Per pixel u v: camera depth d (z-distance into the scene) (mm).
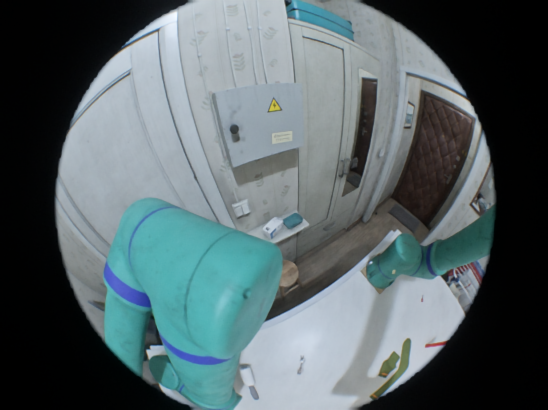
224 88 365
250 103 360
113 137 238
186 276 75
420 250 373
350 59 448
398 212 1921
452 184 937
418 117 1100
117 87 140
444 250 242
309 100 560
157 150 372
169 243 95
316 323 490
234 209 682
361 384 170
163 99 282
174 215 132
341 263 1520
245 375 277
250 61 331
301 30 286
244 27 216
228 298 67
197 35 177
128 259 102
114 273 94
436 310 281
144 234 103
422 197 1559
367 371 223
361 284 588
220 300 65
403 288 491
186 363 69
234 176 604
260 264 93
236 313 67
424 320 288
